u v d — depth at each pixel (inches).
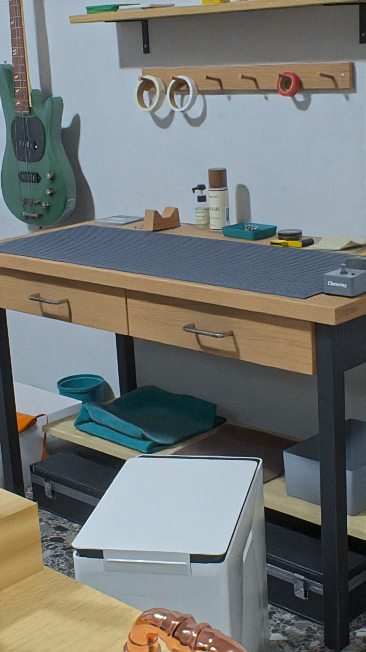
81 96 125.07
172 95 112.99
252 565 76.47
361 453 103.33
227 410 120.08
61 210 125.48
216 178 108.10
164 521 70.30
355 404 107.05
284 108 104.75
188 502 72.94
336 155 101.71
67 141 128.69
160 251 101.21
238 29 106.50
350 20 97.25
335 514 83.98
